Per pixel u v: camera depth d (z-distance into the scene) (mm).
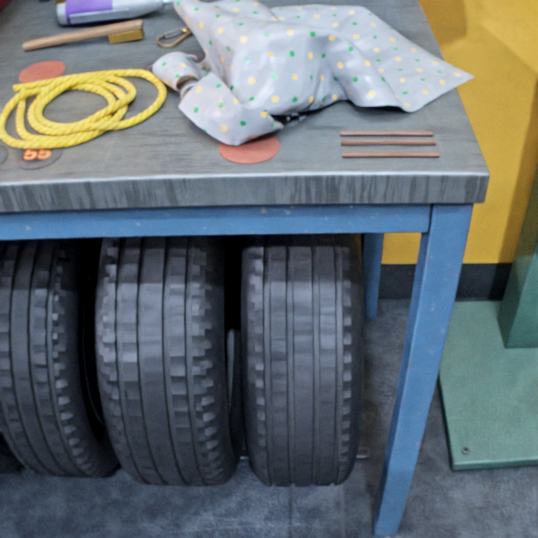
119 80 825
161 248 1037
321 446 1056
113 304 1011
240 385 1466
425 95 776
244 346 1030
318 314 1006
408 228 759
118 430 1045
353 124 744
